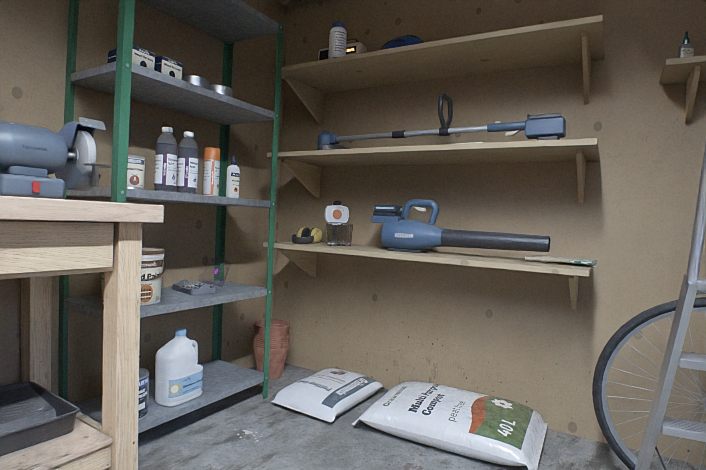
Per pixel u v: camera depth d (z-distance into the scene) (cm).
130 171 152.1
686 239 168.1
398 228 201.6
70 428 122.2
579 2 186.4
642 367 175.7
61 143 114.5
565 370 190.4
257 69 248.0
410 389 198.1
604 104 182.2
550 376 193.5
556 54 179.1
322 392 201.7
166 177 164.8
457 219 214.6
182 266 212.3
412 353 226.8
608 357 151.4
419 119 224.2
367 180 239.6
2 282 147.7
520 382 200.0
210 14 193.9
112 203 112.3
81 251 111.6
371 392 217.6
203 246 222.7
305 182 242.9
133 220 117.6
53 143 112.2
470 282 211.5
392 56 191.8
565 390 190.4
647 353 174.8
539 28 157.9
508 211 202.4
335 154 203.4
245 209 246.7
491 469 159.5
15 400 130.9
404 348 229.1
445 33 216.9
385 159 212.1
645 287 175.2
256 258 256.7
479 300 209.4
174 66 163.7
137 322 125.2
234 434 177.2
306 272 260.5
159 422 163.4
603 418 152.0
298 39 262.7
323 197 254.1
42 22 153.0
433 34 220.0
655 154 173.2
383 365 235.3
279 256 270.8
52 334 162.7
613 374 181.0
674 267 170.2
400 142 229.6
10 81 145.9
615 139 180.3
